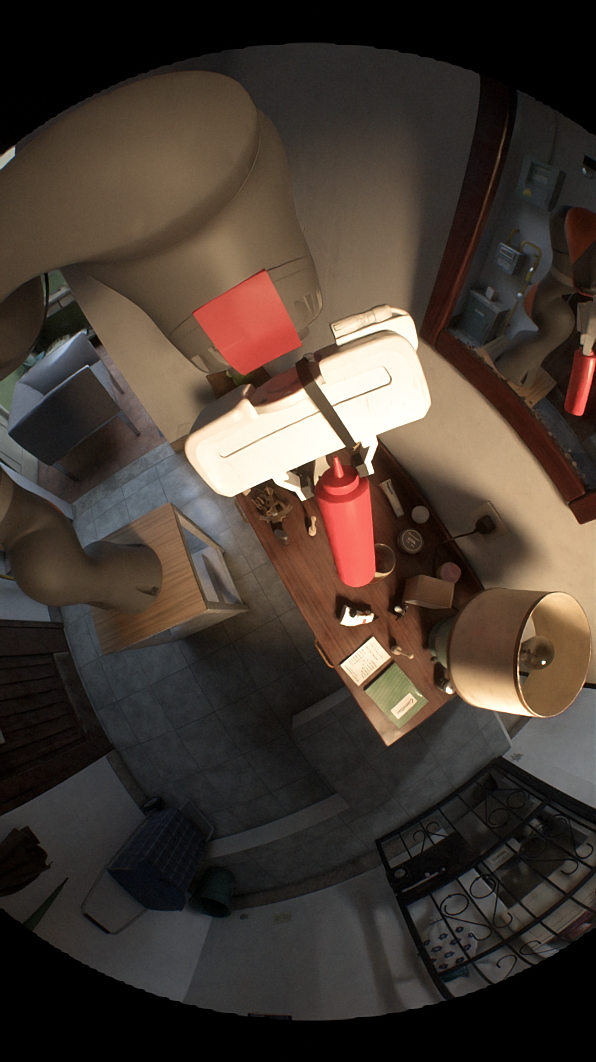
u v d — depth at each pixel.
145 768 1.046
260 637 1.346
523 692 0.377
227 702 1.227
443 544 0.694
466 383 0.401
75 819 0.486
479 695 0.342
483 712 1.071
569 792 0.474
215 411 0.176
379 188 0.230
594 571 0.308
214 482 0.212
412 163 0.151
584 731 0.726
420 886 0.432
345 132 0.140
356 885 0.603
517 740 1.055
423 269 0.312
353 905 0.475
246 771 1.102
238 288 0.087
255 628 1.360
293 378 0.164
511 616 0.321
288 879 0.719
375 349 0.144
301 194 0.345
